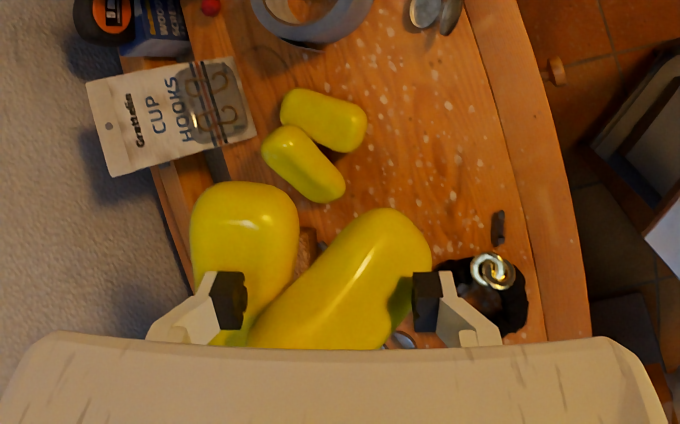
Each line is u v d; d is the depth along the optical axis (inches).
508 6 13.74
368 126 16.78
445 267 16.01
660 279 42.51
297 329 6.28
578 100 42.36
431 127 15.87
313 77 17.17
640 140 32.48
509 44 14.07
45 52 18.11
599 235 44.58
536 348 4.79
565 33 41.14
